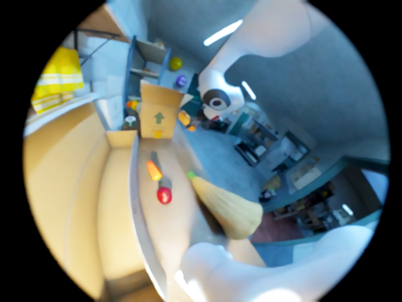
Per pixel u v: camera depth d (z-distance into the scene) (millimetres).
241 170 2302
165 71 1297
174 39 590
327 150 610
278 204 1126
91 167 92
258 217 159
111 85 124
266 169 3624
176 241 144
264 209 1375
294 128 1664
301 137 1507
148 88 202
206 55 1081
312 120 805
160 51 411
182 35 486
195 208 261
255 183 2124
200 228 206
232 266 53
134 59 368
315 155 984
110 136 193
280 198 1197
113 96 173
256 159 3025
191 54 1156
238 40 56
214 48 758
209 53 970
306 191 703
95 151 114
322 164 611
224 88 171
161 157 364
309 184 679
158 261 73
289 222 1289
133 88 742
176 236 156
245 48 70
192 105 2833
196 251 122
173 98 300
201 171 423
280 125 2066
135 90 860
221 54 109
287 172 1970
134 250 69
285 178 1807
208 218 247
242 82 1749
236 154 3010
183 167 388
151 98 255
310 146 1278
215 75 164
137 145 289
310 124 956
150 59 632
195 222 218
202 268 63
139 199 182
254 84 1524
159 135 443
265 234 889
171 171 337
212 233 203
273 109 2145
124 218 115
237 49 84
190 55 1173
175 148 461
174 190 280
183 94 293
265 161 4103
